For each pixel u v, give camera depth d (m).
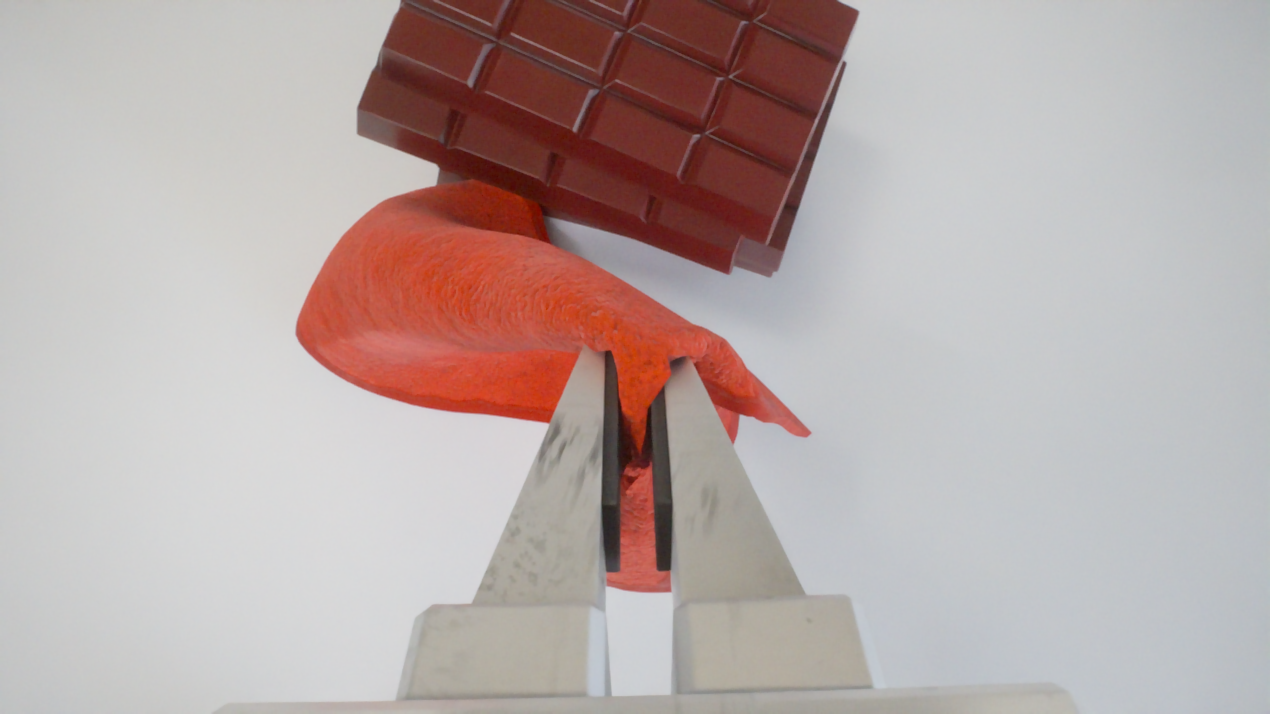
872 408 0.257
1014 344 0.262
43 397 0.235
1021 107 0.265
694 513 0.087
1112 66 0.269
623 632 0.248
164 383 0.238
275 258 0.242
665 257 0.253
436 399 0.241
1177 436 0.266
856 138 0.260
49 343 0.235
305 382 0.242
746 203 0.180
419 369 0.233
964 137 0.263
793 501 0.254
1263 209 0.272
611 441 0.098
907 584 0.256
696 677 0.068
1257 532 0.268
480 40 0.176
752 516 0.086
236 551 0.238
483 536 0.245
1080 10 0.269
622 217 0.193
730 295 0.254
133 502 0.236
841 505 0.255
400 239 0.175
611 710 0.052
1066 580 0.261
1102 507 0.263
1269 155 0.273
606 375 0.109
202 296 0.240
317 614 0.240
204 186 0.241
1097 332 0.265
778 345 0.255
